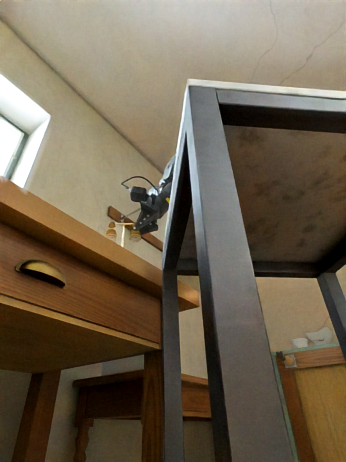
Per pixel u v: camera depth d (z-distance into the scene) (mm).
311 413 1515
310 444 1449
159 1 1536
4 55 1504
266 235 634
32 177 1366
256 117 358
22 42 1658
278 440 150
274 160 458
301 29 1661
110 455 1174
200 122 310
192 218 578
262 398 161
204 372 1955
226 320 185
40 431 889
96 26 1623
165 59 1776
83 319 563
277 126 369
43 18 1587
